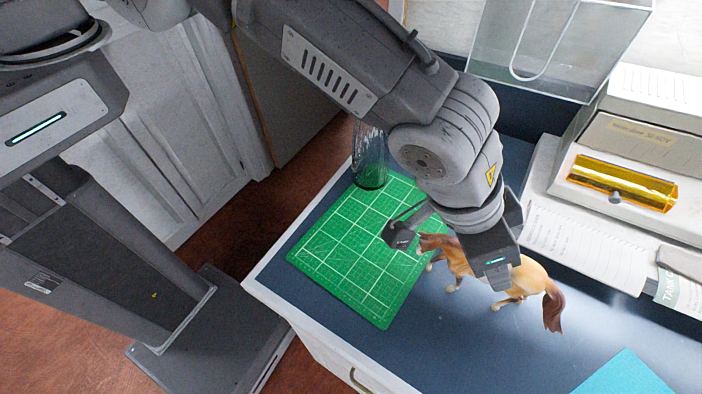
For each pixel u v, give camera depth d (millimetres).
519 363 435
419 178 265
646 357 433
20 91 325
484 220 281
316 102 1921
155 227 1373
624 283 464
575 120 592
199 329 1071
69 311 718
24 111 331
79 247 675
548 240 507
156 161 1251
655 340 446
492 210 274
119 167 1135
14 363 1251
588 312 474
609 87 474
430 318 479
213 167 1524
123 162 1143
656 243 498
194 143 1373
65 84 354
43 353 1270
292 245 572
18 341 1305
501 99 684
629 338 449
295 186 1794
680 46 488
